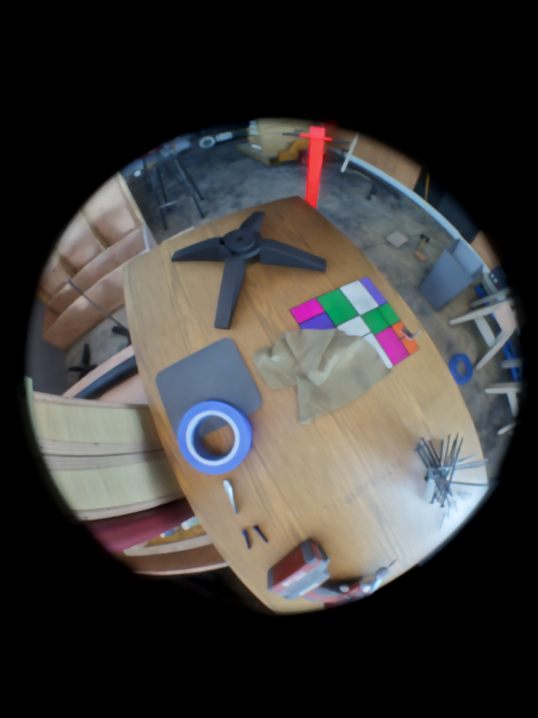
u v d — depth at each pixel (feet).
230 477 1.126
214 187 6.169
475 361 3.923
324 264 1.491
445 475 0.929
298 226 1.685
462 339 4.104
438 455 1.096
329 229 1.670
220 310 1.360
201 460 1.015
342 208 5.501
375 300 1.432
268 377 1.267
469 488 0.978
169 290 1.517
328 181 6.133
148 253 1.676
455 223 4.893
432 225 5.476
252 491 1.100
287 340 1.283
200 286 1.511
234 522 1.042
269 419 1.220
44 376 3.209
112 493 0.683
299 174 6.326
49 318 3.742
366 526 0.999
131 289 1.552
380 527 0.987
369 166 6.592
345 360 1.288
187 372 1.302
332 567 0.917
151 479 1.047
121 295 4.336
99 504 0.560
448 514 0.935
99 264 4.123
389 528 0.978
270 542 0.998
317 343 1.251
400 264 4.767
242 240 1.370
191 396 1.257
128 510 0.710
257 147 6.658
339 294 1.449
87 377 2.876
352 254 1.572
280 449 1.168
